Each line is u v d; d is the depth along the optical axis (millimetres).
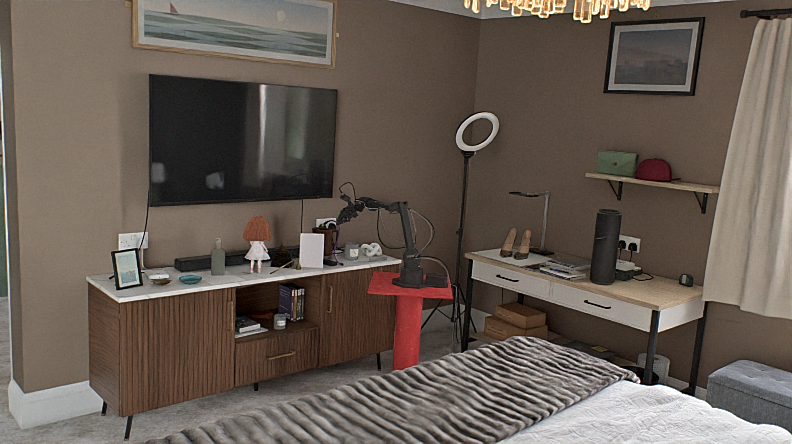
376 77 4329
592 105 4248
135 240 3463
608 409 2189
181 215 3613
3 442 3124
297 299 3830
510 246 4308
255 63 3750
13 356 3361
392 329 4163
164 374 3207
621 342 4211
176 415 3484
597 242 3650
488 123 4887
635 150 4053
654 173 3769
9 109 3083
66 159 3189
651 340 3398
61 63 3106
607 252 3626
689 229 3842
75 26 3119
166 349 3190
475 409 2073
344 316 3886
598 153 4088
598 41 4187
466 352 2544
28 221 3127
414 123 4614
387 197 4565
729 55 3617
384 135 4455
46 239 3191
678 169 3865
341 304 3855
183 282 3274
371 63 4283
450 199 4979
